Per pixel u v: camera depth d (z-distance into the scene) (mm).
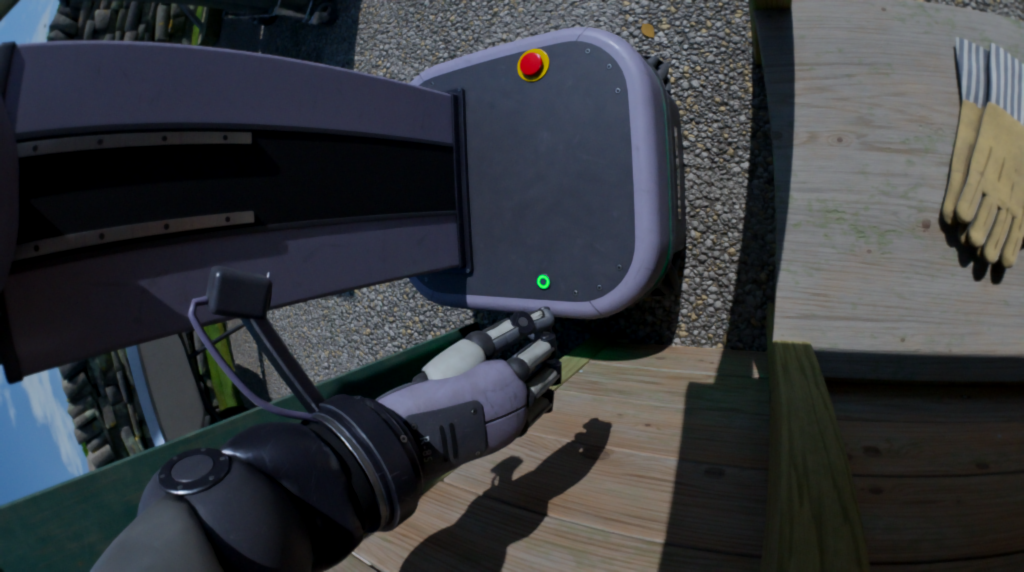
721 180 646
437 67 593
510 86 535
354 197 438
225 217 304
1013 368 276
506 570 249
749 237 640
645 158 473
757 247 636
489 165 575
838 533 148
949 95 279
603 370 625
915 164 326
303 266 387
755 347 665
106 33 1284
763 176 609
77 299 190
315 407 162
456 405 194
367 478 150
